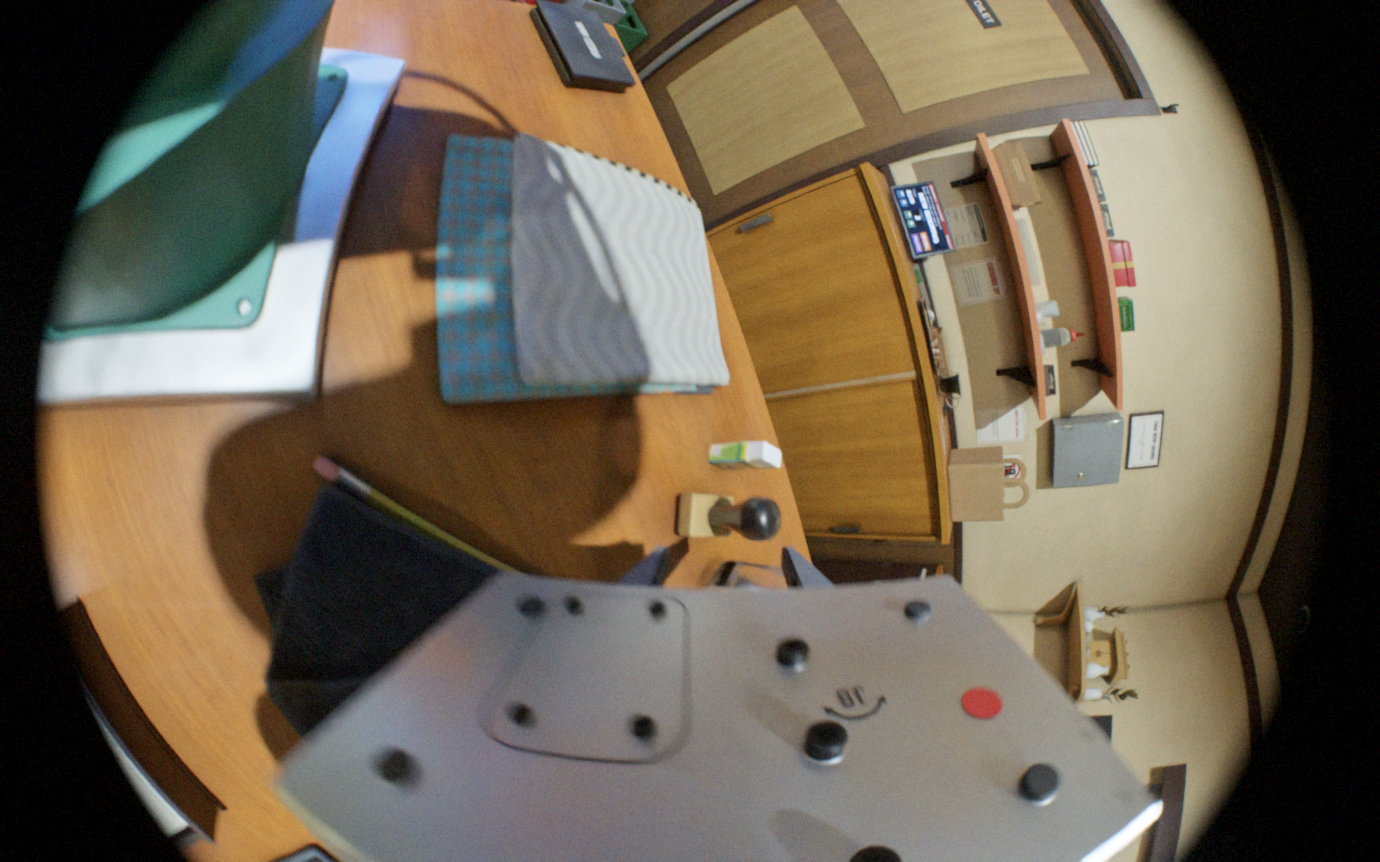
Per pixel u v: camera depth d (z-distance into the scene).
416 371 0.137
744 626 0.073
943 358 1.160
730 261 1.357
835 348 1.268
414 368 0.137
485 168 0.150
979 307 1.103
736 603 0.082
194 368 0.057
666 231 0.233
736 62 1.198
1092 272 0.733
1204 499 0.593
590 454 0.199
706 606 0.081
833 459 1.482
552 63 0.181
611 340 0.197
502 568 0.152
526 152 0.159
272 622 0.079
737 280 1.378
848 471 1.461
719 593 0.087
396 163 0.122
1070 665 0.945
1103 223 0.575
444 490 0.144
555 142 0.187
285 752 0.066
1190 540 0.663
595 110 0.209
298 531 0.097
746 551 0.290
